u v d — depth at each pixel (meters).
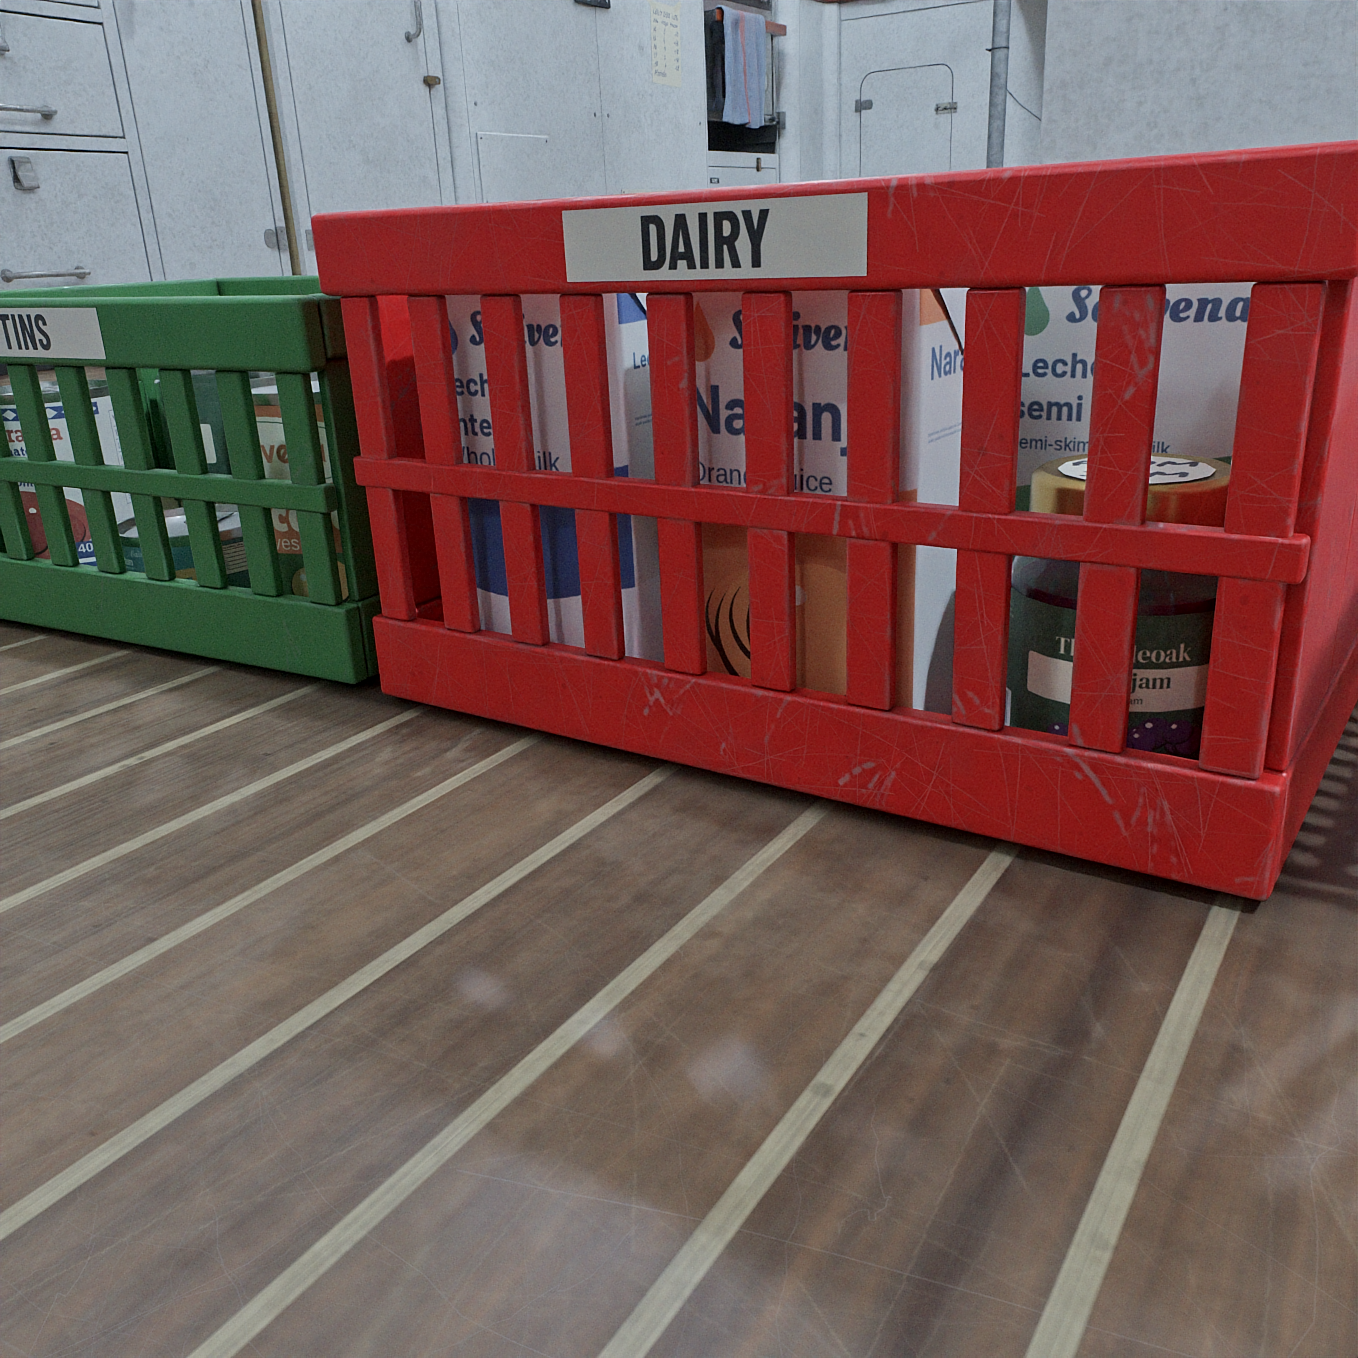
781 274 0.368
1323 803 0.412
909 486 0.391
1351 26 0.857
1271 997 0.313
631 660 0.456
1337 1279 0.232
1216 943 0.337
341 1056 0.306
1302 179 0.288
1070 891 0.365
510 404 0.447
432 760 0.478
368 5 2.584
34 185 2.059
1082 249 0.319
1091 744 0.362
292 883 0.390
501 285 0.429
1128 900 0.359
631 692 0.455
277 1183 0.266
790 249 0.364
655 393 0.410
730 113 3.803
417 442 0.524
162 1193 0.265
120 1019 0.325
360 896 0.380
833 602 0.420
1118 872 0.374
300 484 0.528
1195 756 0.381
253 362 0.515
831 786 0.417
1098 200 0.313
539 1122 0.280
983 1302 0.229
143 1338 0.230
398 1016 0.321
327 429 0.523
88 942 0.362
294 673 0.582
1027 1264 0.237
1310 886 0.363
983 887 0.369
